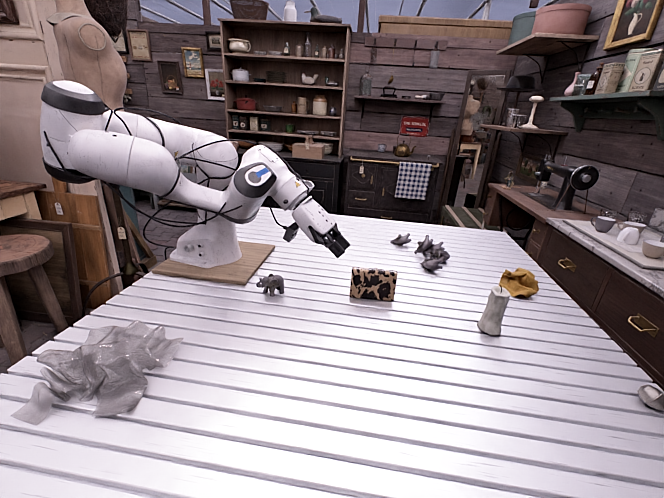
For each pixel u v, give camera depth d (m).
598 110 1.852
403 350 0.746
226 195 0.856
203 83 3.660
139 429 0.530
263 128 3.663
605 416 0.611
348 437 0.540
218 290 0.932
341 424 0.561
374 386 0.643
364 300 0.931
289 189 0.863
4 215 1.616
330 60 3.169
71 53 1.362
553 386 0.673
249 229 1.404
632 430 0.590
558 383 0.687
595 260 1.237
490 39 3.205
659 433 0.585
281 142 3.784
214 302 0.875
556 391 0.661
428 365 0.717
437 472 0.497
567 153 2.250
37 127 1.734
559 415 0.607
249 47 3.449
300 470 0.486
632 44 1.768
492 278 1.111
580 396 0.653
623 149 1.755
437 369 0.697
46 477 0.456
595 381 0.694
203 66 3.577
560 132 2.266
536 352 0.776
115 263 2.019
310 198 0.898
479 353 0.753
